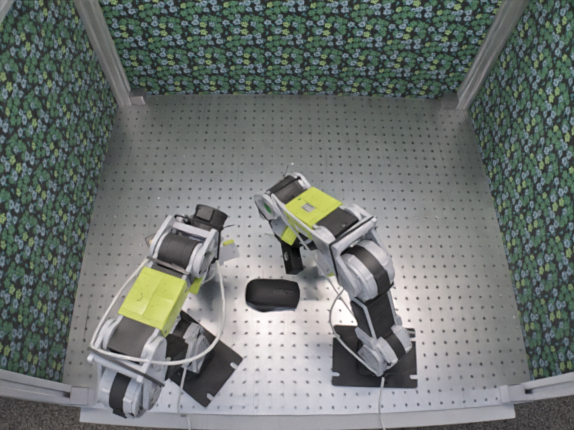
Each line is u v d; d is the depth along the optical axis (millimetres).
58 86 812
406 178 1076
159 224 999
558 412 1583
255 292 891
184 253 590
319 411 820
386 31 988
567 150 748
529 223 884
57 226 830
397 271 961
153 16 939
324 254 637
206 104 1171
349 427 810
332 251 602
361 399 832
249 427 805
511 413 822
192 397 817
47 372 768
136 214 1009
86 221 972
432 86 1158
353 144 1120
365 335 723
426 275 958
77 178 921
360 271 605
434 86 1157
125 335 517
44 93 758
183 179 1057
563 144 760
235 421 810
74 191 907
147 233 987
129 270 944
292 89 1175
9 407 1535
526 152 893
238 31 989
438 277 956
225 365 848
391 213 1028
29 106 708
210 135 1121
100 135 1044
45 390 704
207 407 828
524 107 894
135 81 1131
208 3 914
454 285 948
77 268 922
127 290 923
